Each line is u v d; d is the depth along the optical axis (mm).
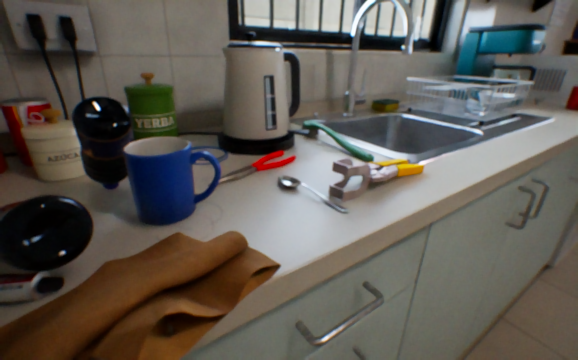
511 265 1032
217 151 632
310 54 959
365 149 666
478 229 681
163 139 394
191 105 784
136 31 659
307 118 911
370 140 1031
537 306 1377
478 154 651
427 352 778
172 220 364
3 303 252
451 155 640
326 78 1021
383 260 456
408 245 490
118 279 242
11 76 569
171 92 599
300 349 402
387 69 1188
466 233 642
